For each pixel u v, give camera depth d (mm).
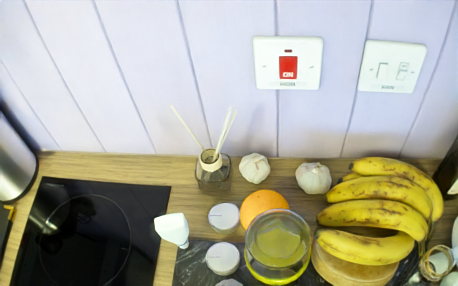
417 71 407
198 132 576
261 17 387
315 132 547
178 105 526
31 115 581
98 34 422
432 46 381
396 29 373
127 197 585
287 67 431
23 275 495
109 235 541
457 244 452
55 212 575
